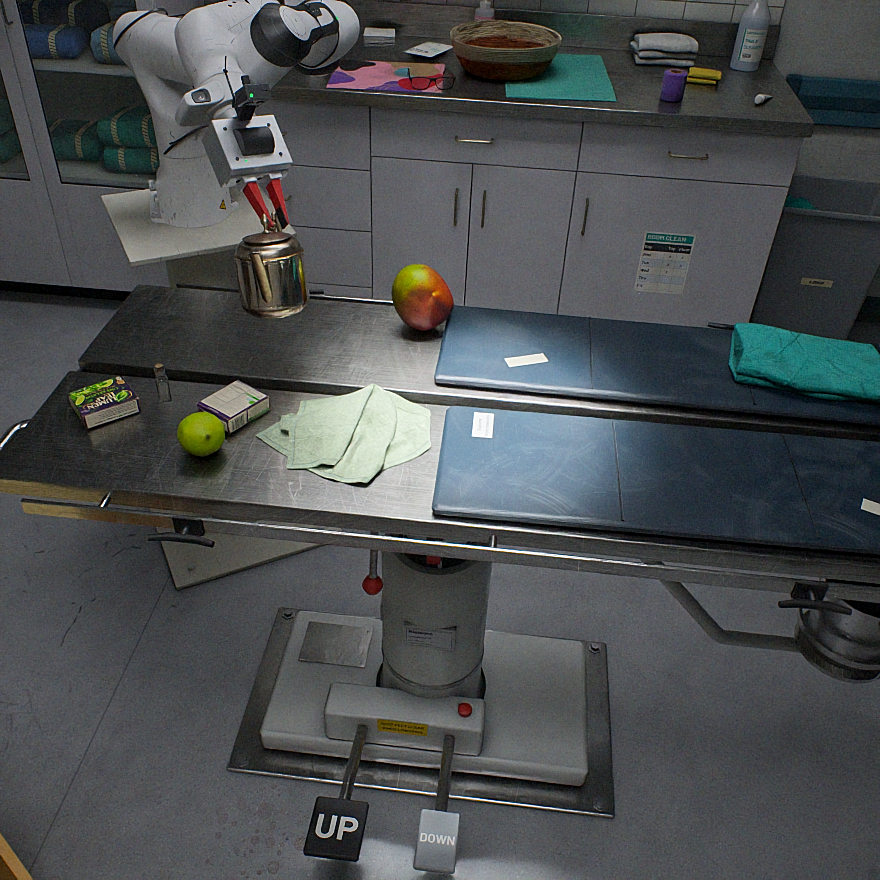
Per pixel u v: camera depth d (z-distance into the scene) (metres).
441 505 1.186
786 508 1.201
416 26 2.842
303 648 1.949
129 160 2.813
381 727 1.726
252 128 1.392
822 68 2.805
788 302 2.970
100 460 1.266
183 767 1.799
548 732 1.807
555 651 1.969
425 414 1.349
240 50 1.447
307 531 1.180
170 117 1.678
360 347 1.524
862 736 1.909
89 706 1.904
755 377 1.426
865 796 1.799
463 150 2.490
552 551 2.318
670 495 1.214
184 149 1.716
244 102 1.351
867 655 1.568
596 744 1.859
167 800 1.743
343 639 1.972
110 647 2.029
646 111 2.345
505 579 2.235
